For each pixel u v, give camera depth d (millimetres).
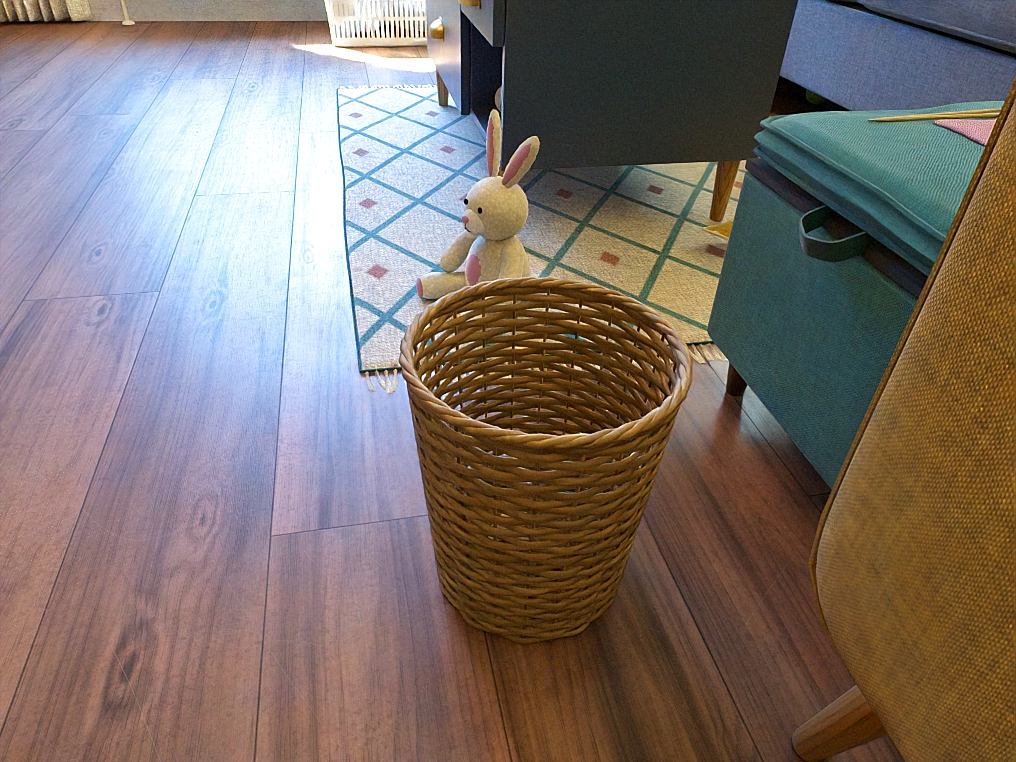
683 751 548
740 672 603
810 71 1772
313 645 610
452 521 548
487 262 993
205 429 830
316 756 535
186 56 2274
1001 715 303
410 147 1623
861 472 380
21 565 666
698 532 728
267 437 822
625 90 1136
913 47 1446
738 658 614
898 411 347
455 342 611
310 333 1001
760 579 682
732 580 680
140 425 831
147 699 566
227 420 844
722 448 834
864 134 658
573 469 465
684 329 1031
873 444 368
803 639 631
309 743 543
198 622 624
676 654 615
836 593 411
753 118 1212
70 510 723
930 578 335
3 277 1098
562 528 507
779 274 722
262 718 557
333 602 645
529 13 1038
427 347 579
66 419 835
